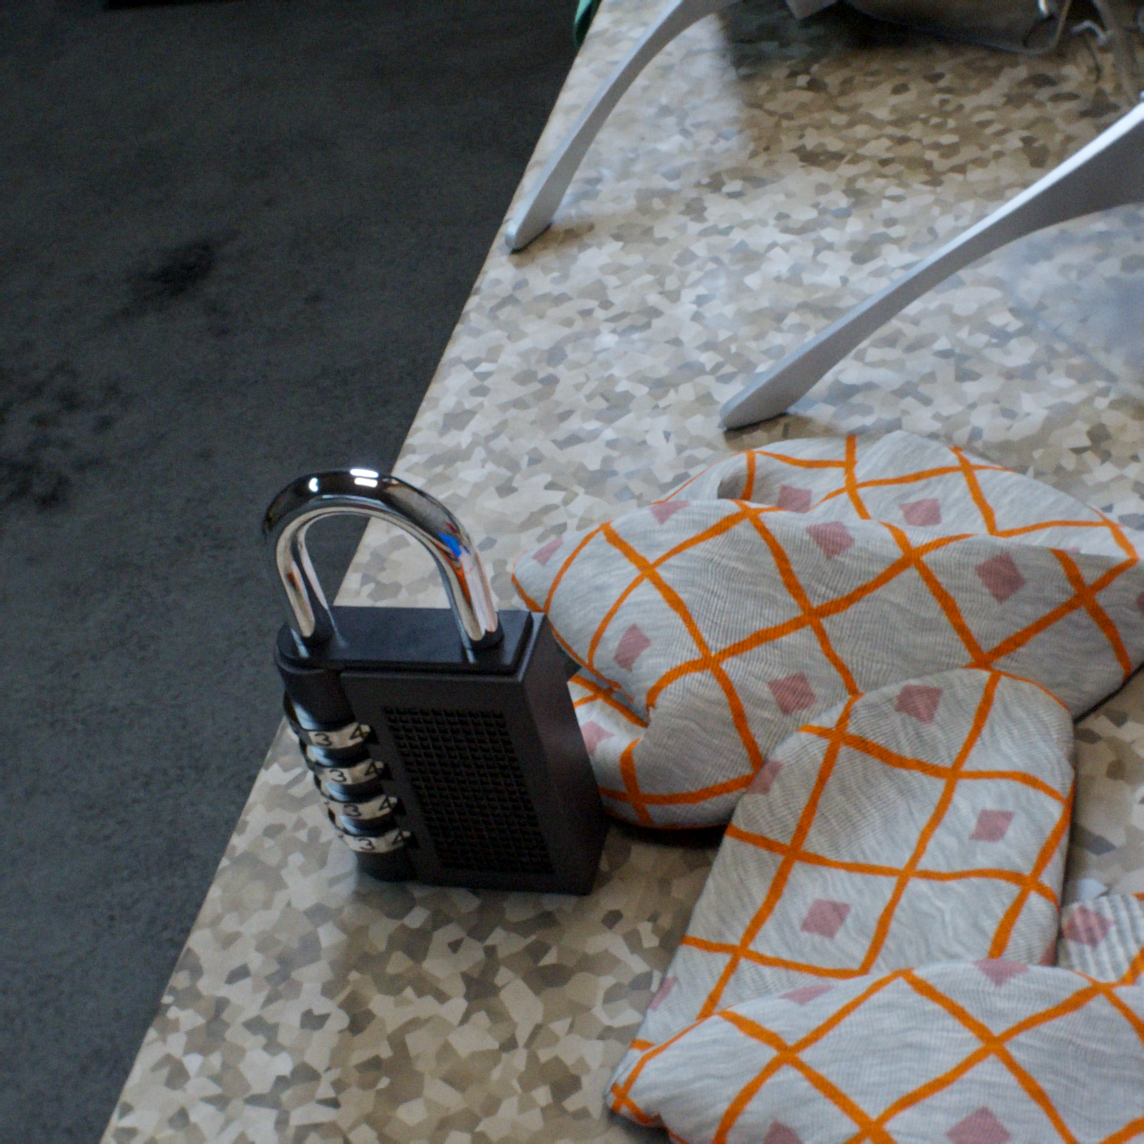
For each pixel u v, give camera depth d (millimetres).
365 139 2419
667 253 523
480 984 374
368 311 2167
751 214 528
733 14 603
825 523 397
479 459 480
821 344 460
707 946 367
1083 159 451
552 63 2460
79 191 2469
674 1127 333
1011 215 453
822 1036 329
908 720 382
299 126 2472
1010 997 325
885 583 390
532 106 2398
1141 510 426
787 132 552
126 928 1632
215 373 2143
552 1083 356
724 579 392
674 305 507
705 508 400
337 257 2252
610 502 460
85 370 2195
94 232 2394
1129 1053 321
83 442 2104
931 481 434
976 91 549
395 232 2264
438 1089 360
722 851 378
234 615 1871
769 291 504
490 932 382
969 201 514
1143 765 379
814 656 389
